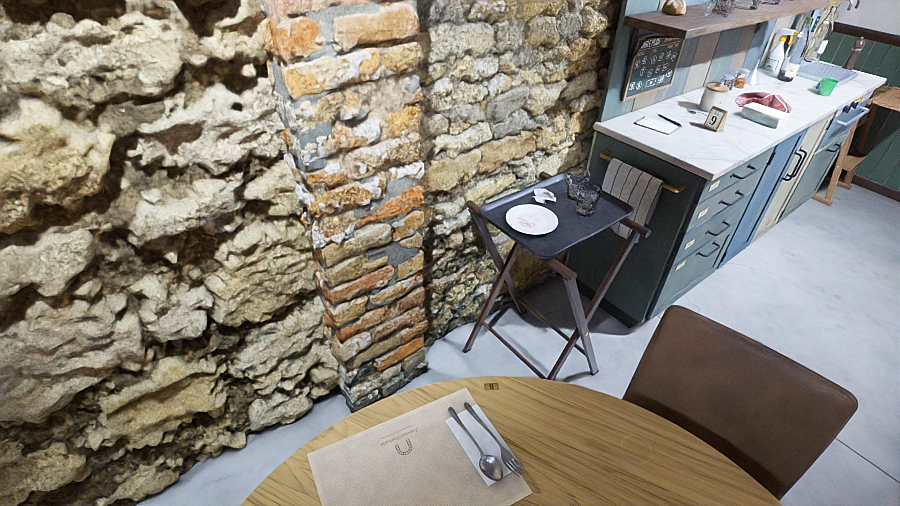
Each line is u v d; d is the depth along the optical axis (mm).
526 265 2239
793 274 2551
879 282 2507
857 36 3049
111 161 1040
